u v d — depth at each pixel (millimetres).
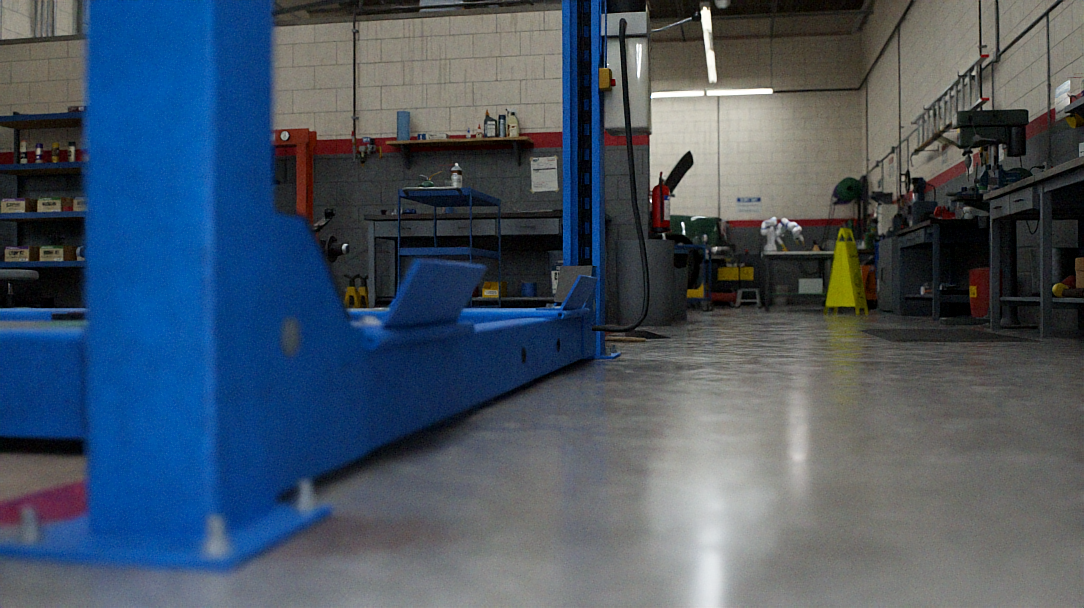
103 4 1071
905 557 1012
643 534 1120
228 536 1065
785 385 2880
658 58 19502
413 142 8528
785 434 1896
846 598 879
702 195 19366
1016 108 8409
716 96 19308
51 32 10567
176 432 1058
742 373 3309
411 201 8795
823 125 18954
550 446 1764
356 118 8821
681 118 19429
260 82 1158
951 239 9242
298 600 880
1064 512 1206
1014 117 7782
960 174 10564
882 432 1912
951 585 913
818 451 1691
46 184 9440
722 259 16090
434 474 1495
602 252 4143
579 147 4196
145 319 1064
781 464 1567
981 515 1197
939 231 8891
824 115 18950
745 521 1180
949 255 10705
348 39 8891
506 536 1114
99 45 1072
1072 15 6953
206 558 975
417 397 1815
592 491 1364
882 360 3887
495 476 1478
